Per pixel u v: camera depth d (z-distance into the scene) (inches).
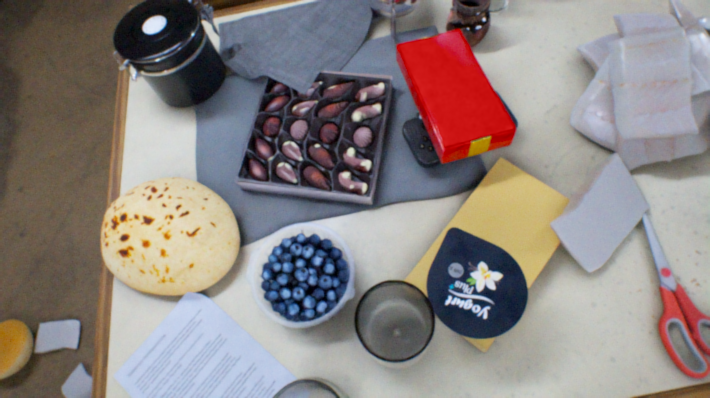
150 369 21.98
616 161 21.72
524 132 25.34
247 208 25.10
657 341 20.17
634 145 22.83
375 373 20.89
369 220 24.10
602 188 21.43
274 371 21.36
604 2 28.68
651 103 21.08
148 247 21.83
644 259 21.75
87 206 60.65
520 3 29.34
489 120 21.63
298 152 25.35
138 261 22.01
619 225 21.69
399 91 27.34
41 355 52.69
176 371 21.81
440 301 18.49
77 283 56.08
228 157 26.63
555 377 20.02
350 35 29.49
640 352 20.06
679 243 21.88
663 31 21.28
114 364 22.28
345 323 21.98
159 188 23.31
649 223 22.13
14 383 51.60
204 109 28.28
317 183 24.56
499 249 19.19
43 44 74.93
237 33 30.73
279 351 21.75
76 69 71.62
